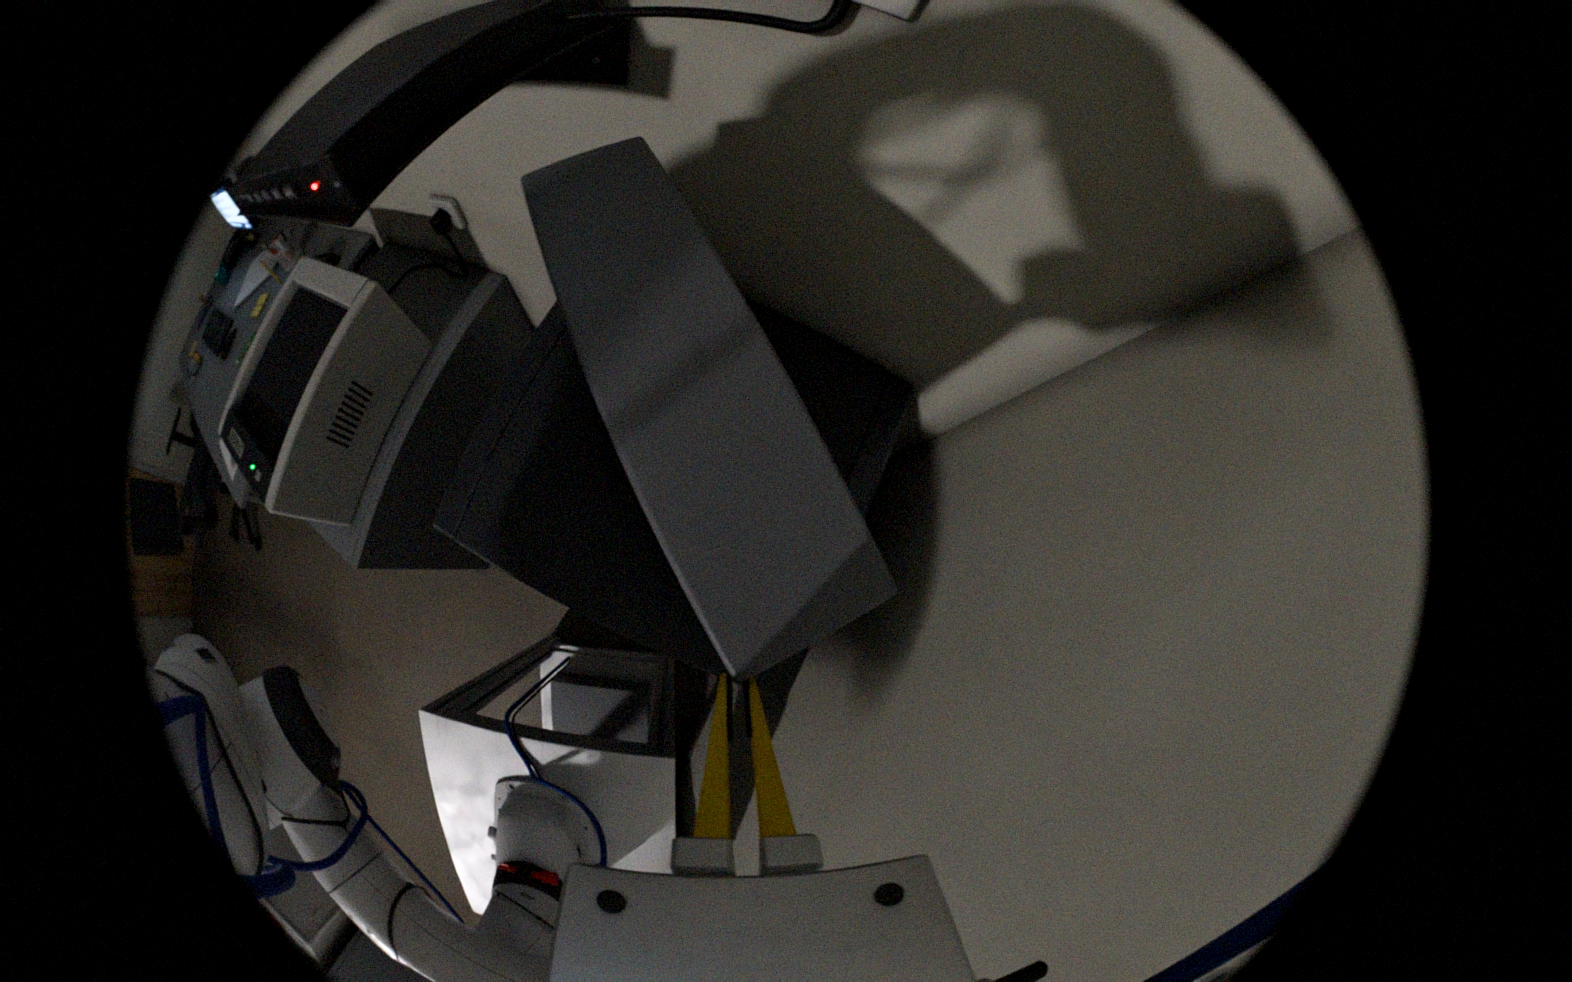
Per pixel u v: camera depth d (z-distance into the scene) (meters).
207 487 0.496
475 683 0.641
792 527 0.174
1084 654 0.244
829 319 0.507
